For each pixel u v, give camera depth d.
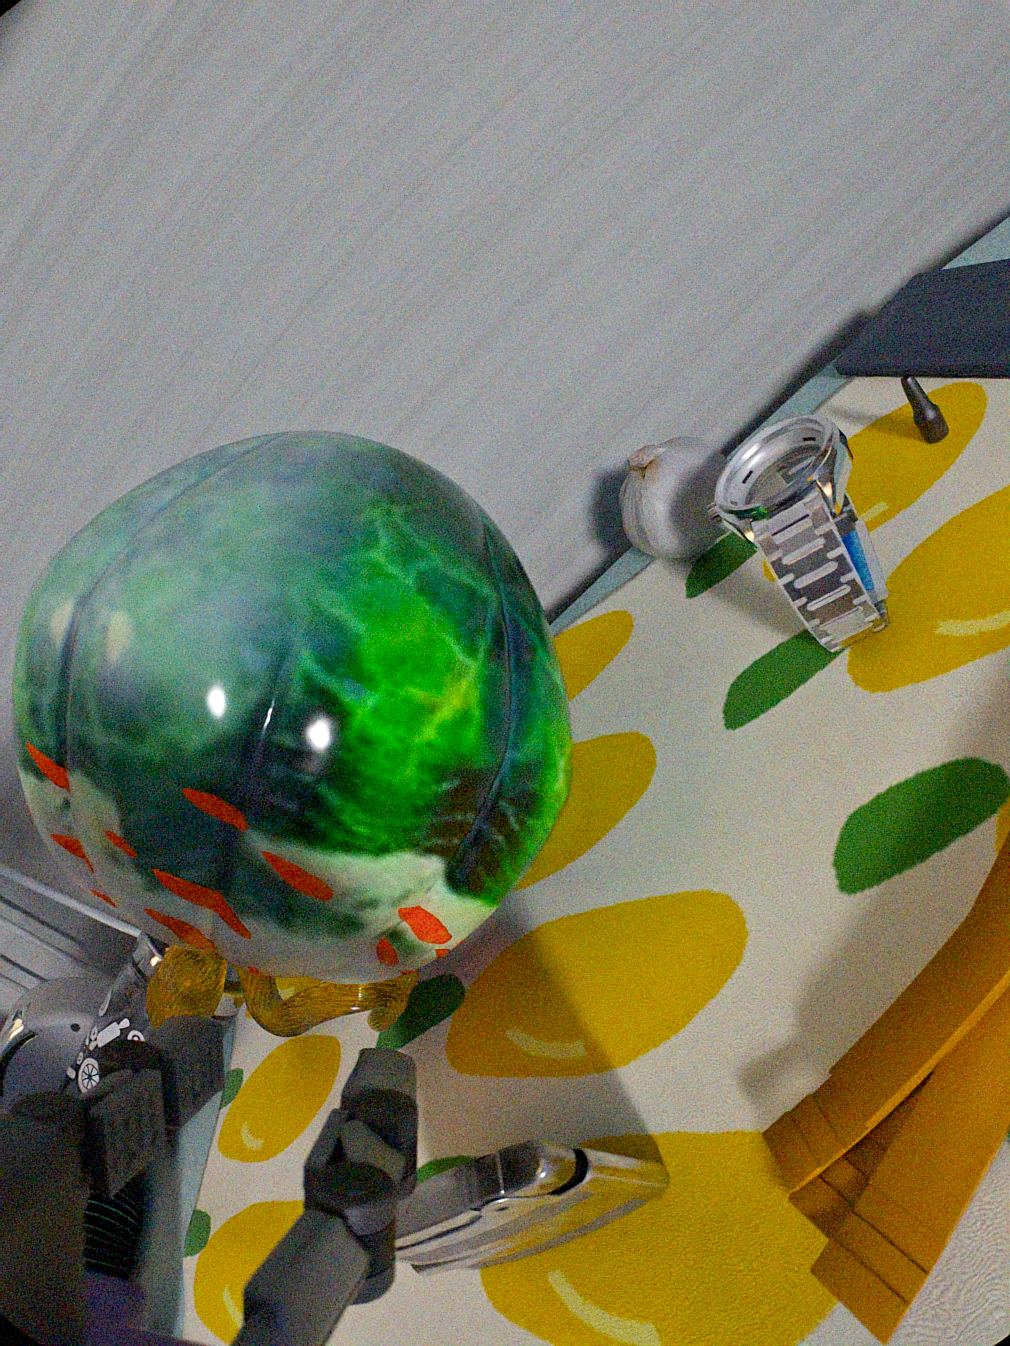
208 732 0.131
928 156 0.289
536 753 0.172
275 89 0.245
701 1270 0.108
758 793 0.181
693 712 0.221
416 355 0.317
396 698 0.141
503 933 0.223
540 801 0.175
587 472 0.357
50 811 0.147
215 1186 0.244
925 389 0.219
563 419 0.342
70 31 0.218
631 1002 0.168
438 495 0.184
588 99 0.265
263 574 0.140
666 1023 0.157
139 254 0.270
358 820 0.140
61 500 0.319
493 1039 0.195
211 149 0.253
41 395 0.292
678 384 0.340
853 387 0.256
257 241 0.278
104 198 0.254
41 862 0.430
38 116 0.231
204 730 0.131
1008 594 0.151
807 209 0.300
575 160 0.280
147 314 0.285
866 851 0.145
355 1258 0.075
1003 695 0.139
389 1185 0.085
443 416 0.333
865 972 0.128
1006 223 0.237
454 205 0.284
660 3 0.245
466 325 0.313
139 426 0.310
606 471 0.358
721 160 0.285
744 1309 0.098
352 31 0.237
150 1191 0.283
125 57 0.227
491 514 0.361
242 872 0.139
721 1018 0.147
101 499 0.324
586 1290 0.119
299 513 0.154
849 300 0.326
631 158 0.281
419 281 0.300
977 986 0.097
